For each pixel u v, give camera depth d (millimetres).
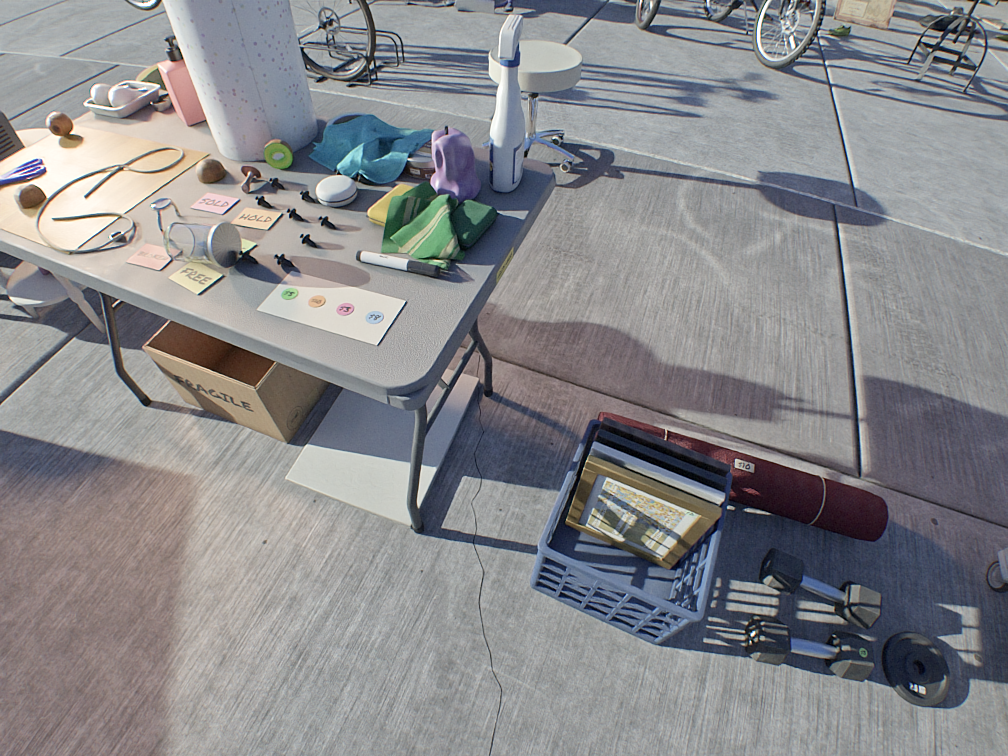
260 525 1254
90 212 869
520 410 1491
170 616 1104
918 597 1131
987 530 1234
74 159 1002
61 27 4181
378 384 628
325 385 1519
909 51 3973
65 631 1066
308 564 1195
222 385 1266
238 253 772
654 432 1292
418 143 938
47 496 1281
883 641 1071
